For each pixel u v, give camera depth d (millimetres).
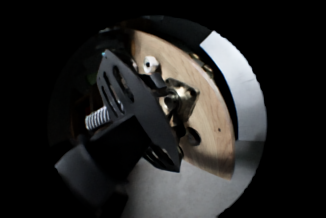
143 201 156
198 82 96
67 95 365
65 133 322
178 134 76
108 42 779
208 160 145
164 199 147
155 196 175
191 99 123
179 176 248
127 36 156
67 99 367
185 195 133
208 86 83
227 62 72
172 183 222
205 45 86
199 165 195
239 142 160
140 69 293
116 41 870
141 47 162
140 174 400
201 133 148
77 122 329
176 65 114
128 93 50
